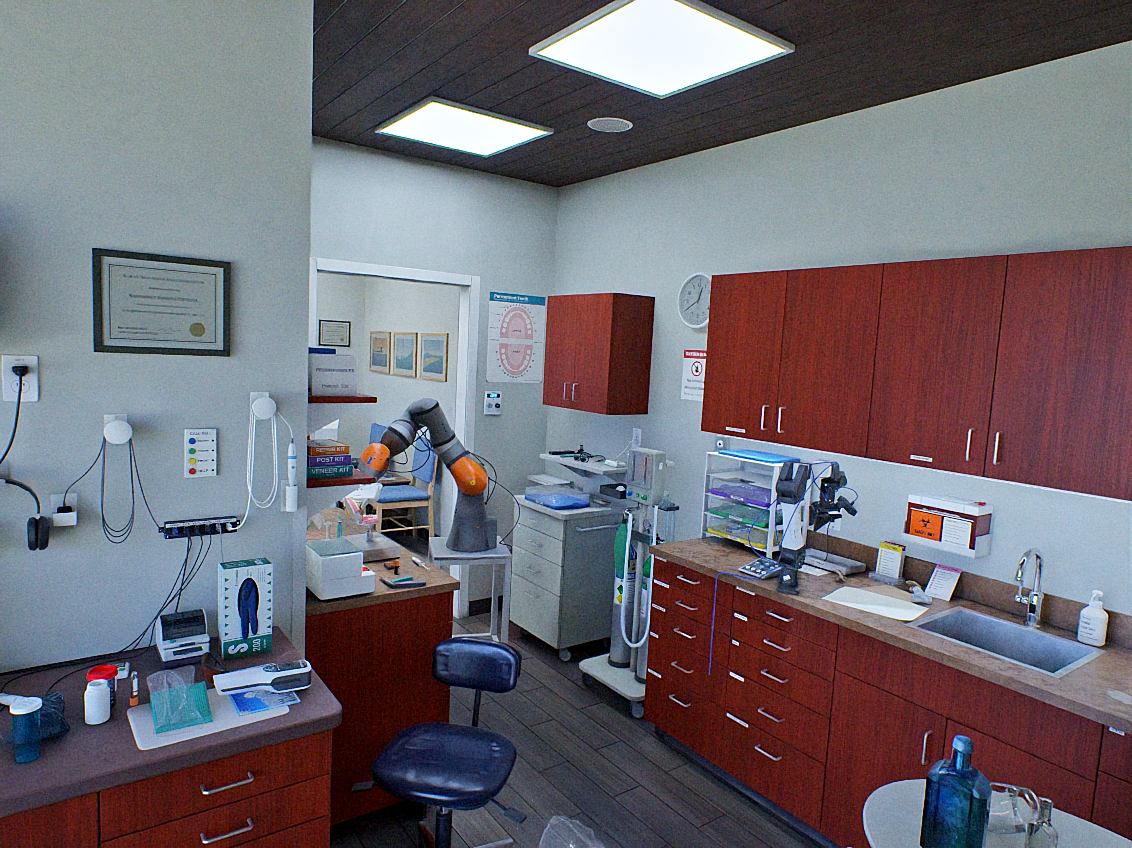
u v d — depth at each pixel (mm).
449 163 4206
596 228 4386
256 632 1987
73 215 1794
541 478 4687
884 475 2922
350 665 2421
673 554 3061
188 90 1908
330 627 2365
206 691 1717
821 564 2950
